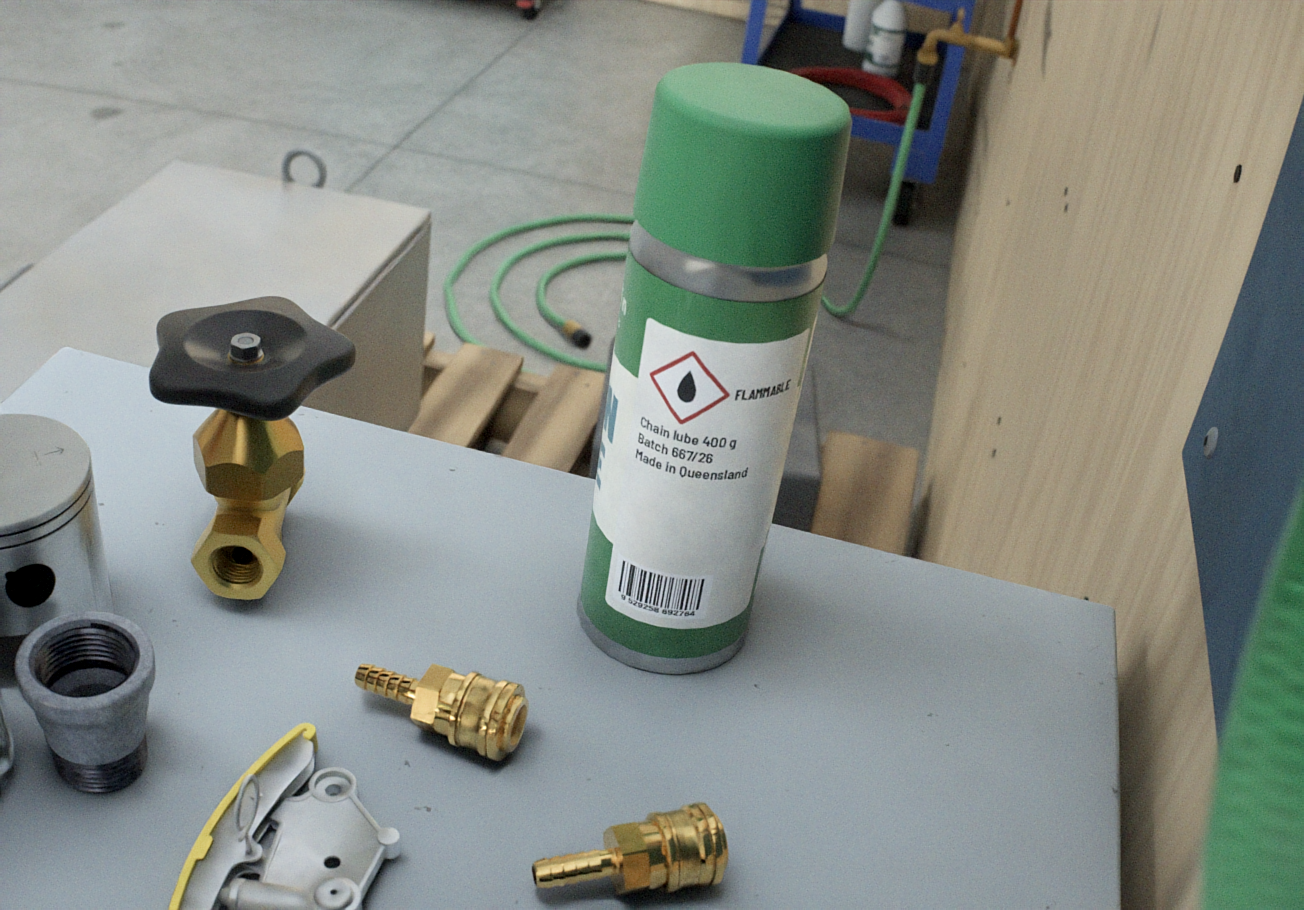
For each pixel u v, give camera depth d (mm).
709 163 422
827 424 2418
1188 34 786
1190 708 498
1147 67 918
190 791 450
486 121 3356
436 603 546
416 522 586
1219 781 158
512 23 4023
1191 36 775
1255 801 156
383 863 439
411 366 1918
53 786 441
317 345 500
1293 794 156
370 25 3876
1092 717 538
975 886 460
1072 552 823
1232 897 149
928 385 2576
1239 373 488
